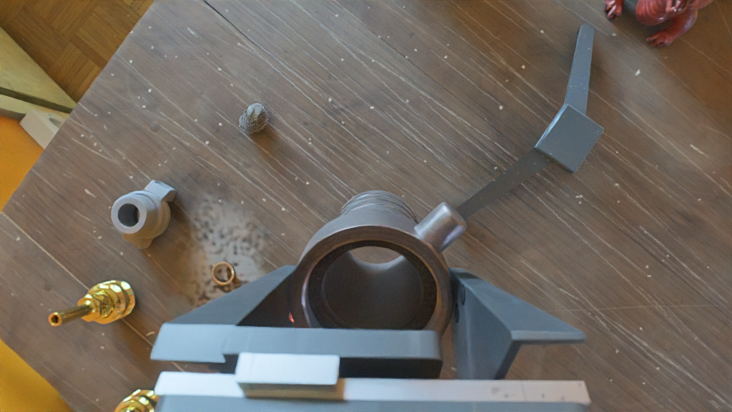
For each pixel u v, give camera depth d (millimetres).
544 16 355
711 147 348
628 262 354
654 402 354
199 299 376
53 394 450
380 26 363
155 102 375
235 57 371
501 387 100
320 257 177
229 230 373
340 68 365
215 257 373
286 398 97
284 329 105
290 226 370
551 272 358
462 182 361
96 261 381
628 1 351
